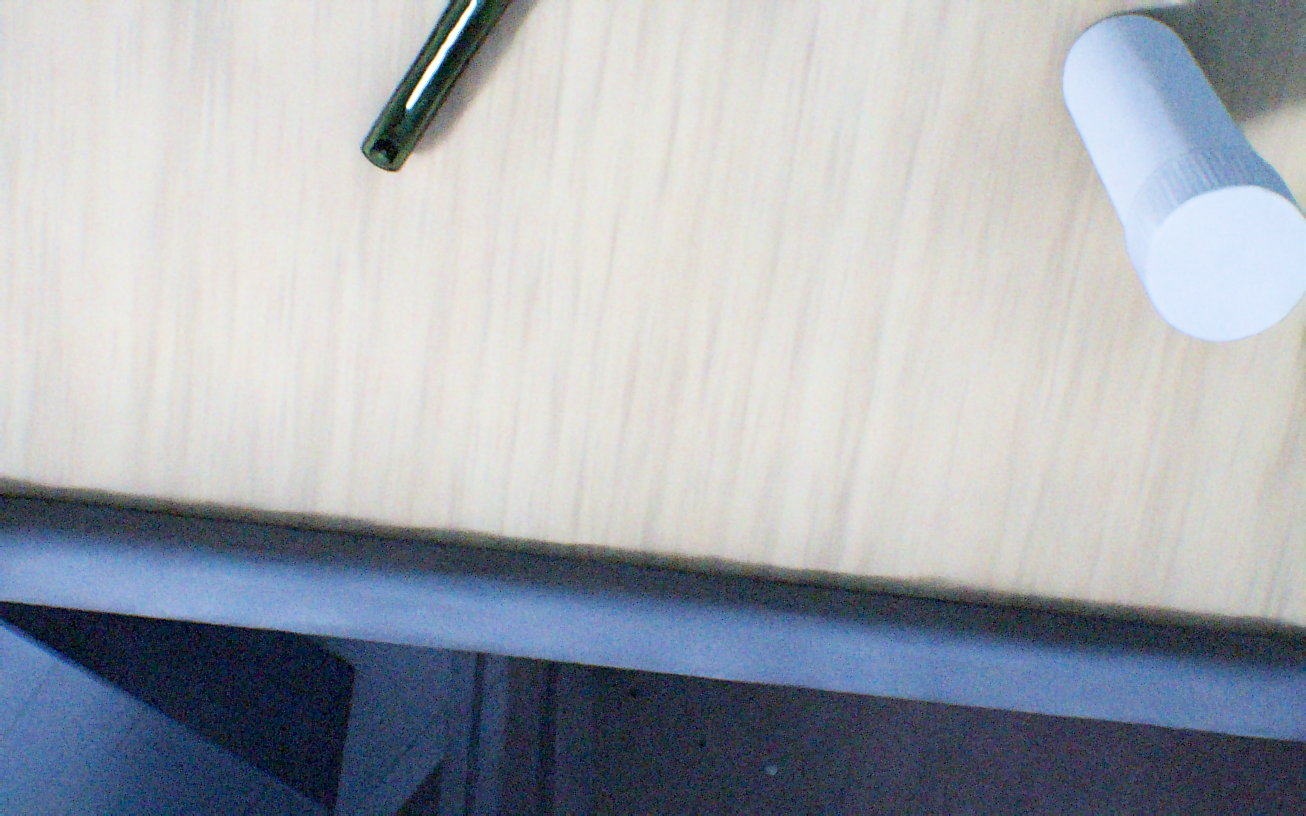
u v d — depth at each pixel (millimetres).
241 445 339
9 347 332
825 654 342
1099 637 347
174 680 938
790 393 338
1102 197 326
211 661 963
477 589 338
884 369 336
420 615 338
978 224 327
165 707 921
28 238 325
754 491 344
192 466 341
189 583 335
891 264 330
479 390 336
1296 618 355
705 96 319
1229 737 1231
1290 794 1247
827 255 329
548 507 345
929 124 321
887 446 341
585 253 328
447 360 334
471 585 338
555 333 333
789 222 327
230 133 320
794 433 340
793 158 323
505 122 320
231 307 330
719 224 327
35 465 340
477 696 953
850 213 326
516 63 316
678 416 339
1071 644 345
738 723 1222
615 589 341
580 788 900
